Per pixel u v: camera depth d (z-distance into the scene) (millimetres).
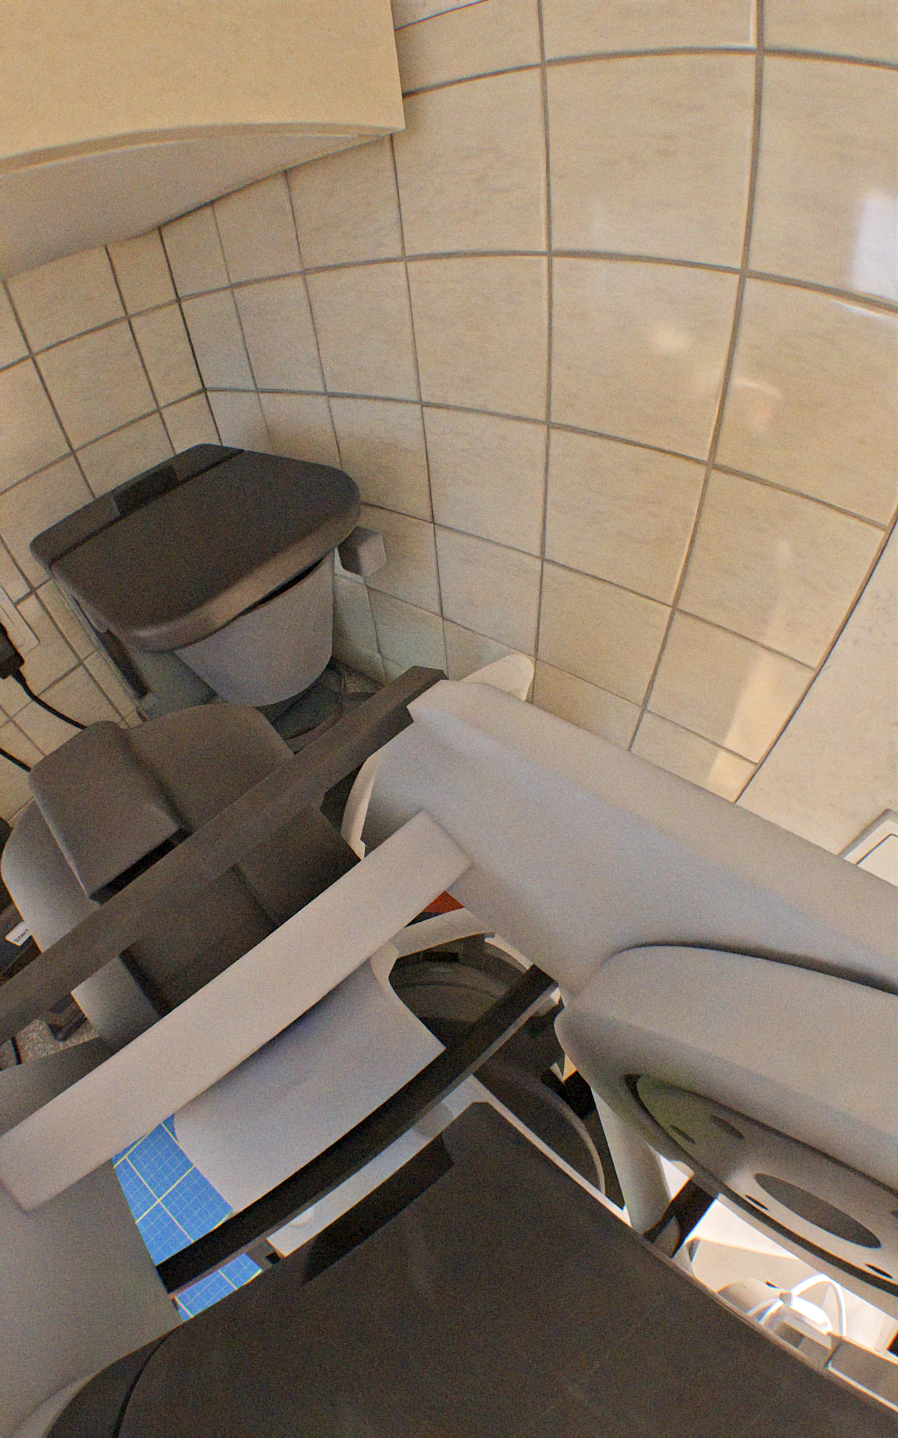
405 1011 65
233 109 126
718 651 316
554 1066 82
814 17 67
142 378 428
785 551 244
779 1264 236
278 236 298
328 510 294
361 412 380
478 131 181
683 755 398
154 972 60
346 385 369
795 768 326
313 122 151
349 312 317
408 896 51
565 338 246
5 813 495
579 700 441
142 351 412
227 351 422
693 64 109
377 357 333
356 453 416
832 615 245
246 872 67
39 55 68
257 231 303
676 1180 318
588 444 284
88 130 97
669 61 113
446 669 550
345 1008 65
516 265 230
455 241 238
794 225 138
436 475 378
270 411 446
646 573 317
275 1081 62
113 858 58
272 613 291
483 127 178
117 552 298
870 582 218
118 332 384
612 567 332
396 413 360
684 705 365
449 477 372
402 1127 51
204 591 250
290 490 321
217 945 63
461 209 221
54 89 80
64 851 57
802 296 158
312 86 138
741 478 237
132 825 60
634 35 110
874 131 89
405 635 554
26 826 64
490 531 383
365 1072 61
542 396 281
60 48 70
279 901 66
